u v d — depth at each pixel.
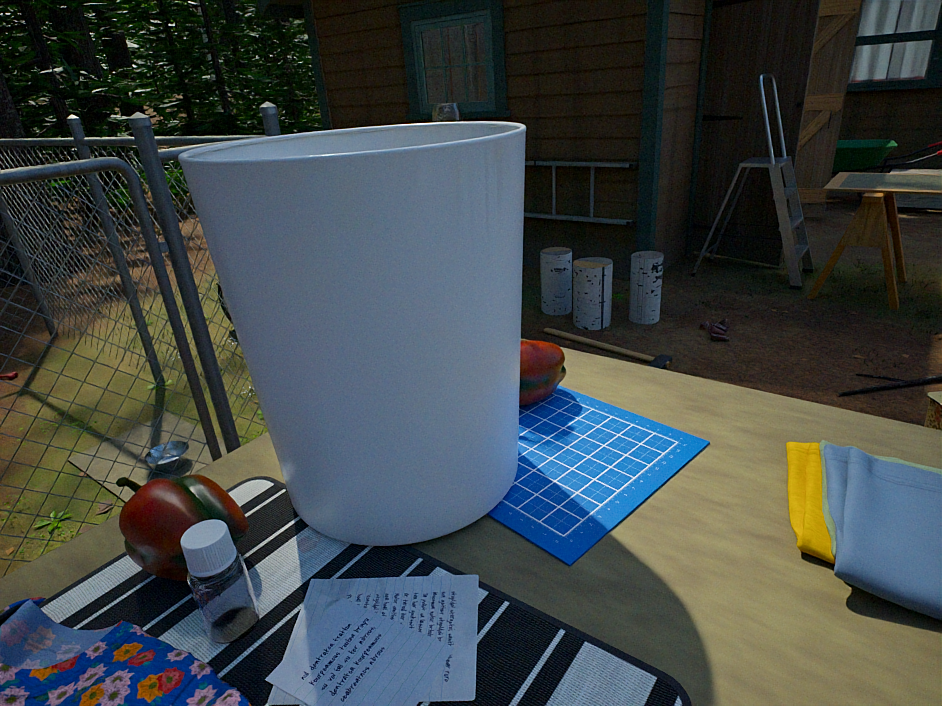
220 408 1.899
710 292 3.948
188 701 0.361
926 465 0.528
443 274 0.381
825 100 5.125
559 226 4.465
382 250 0.359
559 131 4.175
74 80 6.683
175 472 2.427
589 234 4.338
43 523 2.173
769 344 3.166
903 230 4.991
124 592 0.451
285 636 0.405
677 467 0.546
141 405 3.013
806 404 0.635
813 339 3.185
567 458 0.571
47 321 3.972
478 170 0.370
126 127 12.690
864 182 3.540
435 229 0.366
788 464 0.531
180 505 0.433
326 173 0.334
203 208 0.384
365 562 0.463
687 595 0.416
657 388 0.688
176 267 1.701
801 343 3.150
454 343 0.407
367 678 0.370
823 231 5.131
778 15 3.791
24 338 4.035
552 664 0.372
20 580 0.474
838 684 0.350
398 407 0.412
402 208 0.351
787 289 3.901
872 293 3.735
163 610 0.433
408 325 0.386
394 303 0.376
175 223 1.663
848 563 0.398
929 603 0.379
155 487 0.445
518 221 0.431
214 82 10.263
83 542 0.511
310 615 0.419
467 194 0.370
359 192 0.341
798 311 3.550
